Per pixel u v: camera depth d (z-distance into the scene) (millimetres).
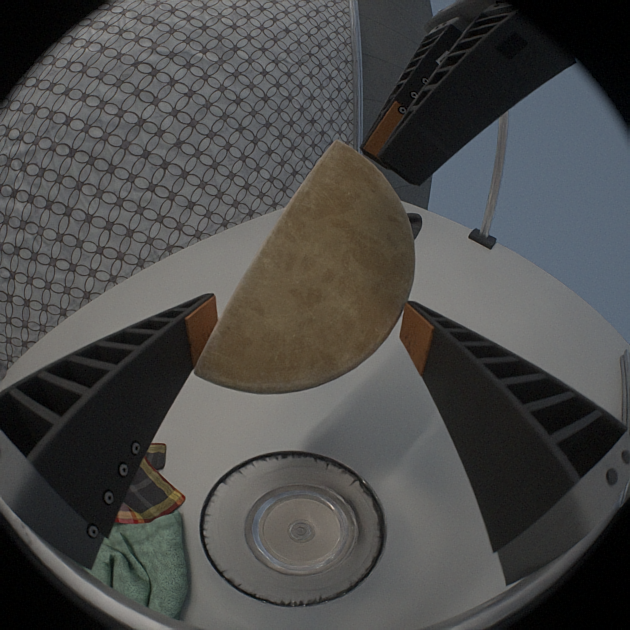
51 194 223
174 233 447
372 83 606
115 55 144
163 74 239
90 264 345
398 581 108
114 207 332
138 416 53
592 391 186
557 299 335
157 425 62
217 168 434
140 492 152
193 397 243
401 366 264
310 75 415
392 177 951
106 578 62
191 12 157
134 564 94
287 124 470
